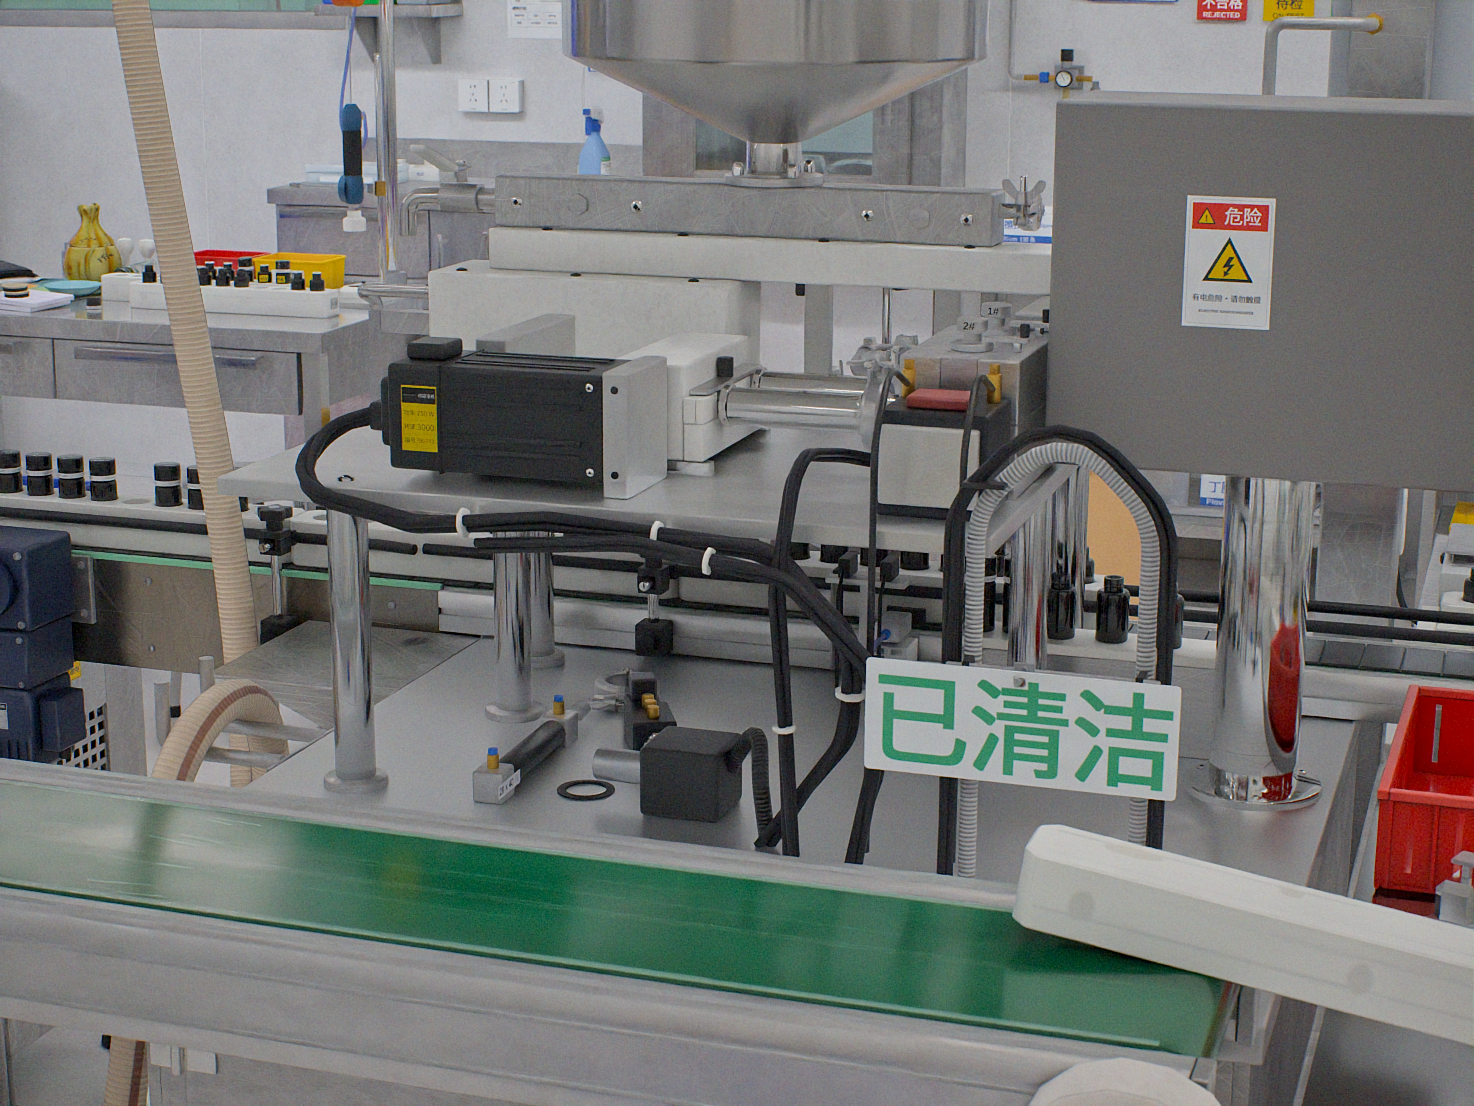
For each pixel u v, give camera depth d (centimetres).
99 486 277.3
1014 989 148.7
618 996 147.0
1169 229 198.8
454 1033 151.1
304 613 268.6
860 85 219.8
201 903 161.3
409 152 671.8
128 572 274.7
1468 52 251.7
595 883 165.2
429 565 264.5
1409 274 193.6
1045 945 155.3
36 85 706.7
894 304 640.9
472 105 661.7
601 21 219.7
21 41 705.0
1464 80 252.4
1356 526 258.2
